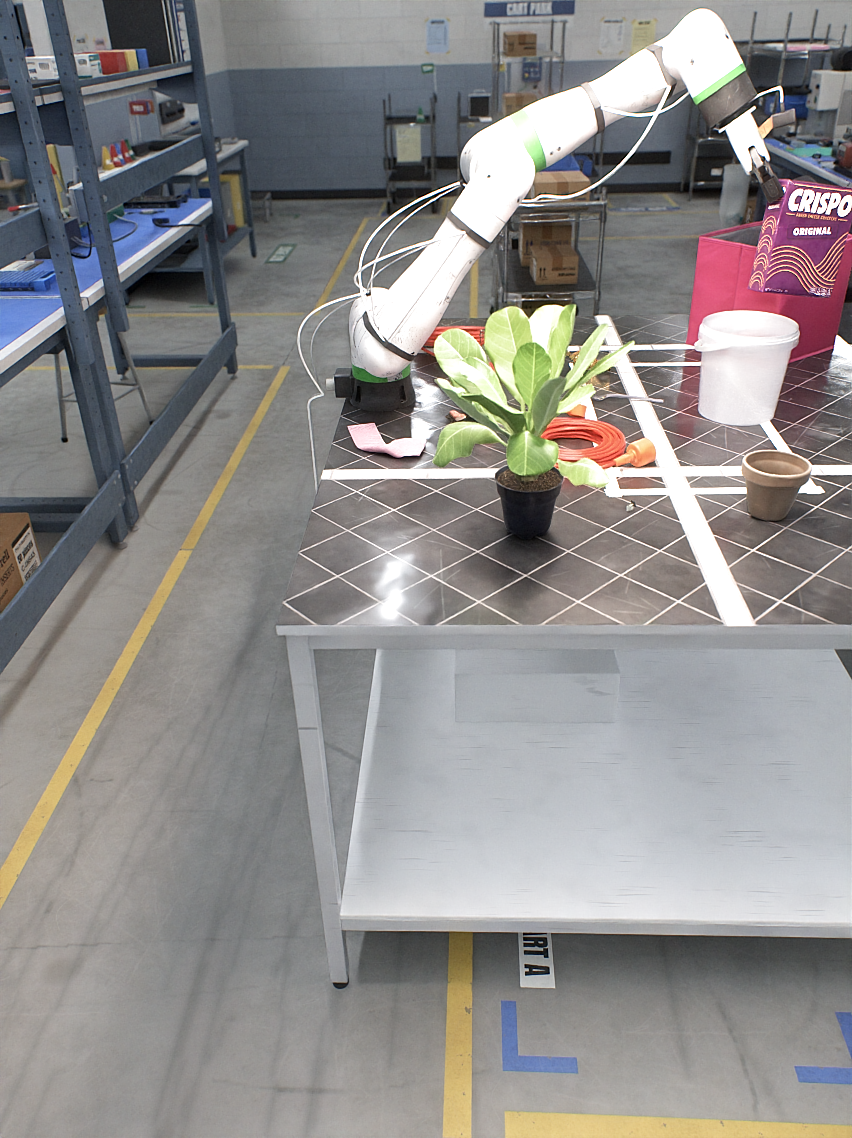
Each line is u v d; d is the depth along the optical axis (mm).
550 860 1832
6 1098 1688
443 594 1434
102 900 2055
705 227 8001
